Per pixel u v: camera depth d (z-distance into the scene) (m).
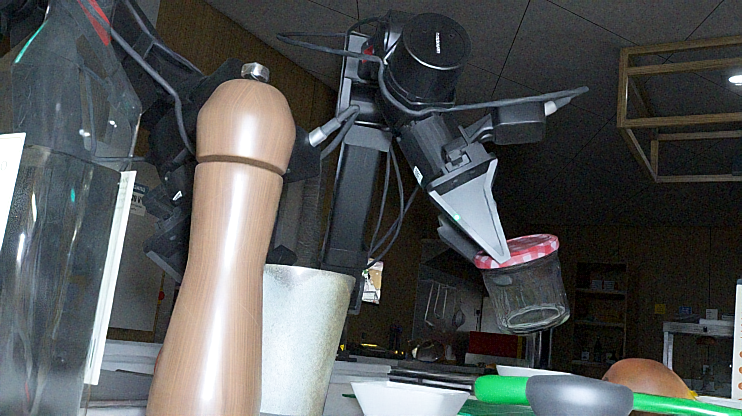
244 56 3.799
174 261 0.517
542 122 0.617
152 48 0.622
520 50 3.690
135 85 0.605
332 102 4.552
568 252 7.905
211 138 0.361
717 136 4.216
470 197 0.578
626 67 3.494
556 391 0.237
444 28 0.602
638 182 5.926
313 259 4.353
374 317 5.024
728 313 6.990
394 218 5.289
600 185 6.155
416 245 5.611
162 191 0.484
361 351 4.261
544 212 7.477
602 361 7.452
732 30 3.238
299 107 4.237
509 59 3.814
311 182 4.450
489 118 0.633
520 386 0.463
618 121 3.453
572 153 5.339
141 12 0.710
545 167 5.793
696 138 4.272
